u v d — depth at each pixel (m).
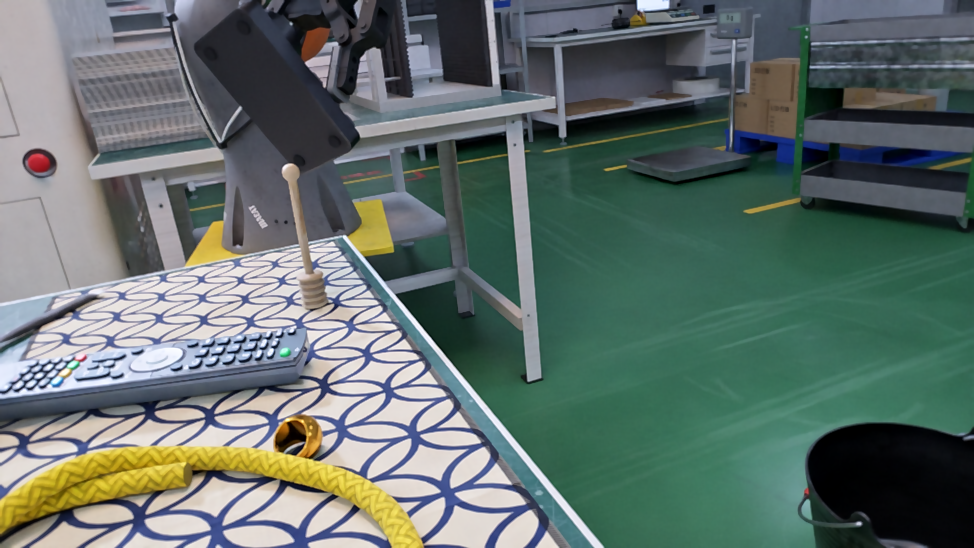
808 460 1.122
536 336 1.855
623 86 6.003
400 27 1.643
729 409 1.683
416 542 0.269
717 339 2.026
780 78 3.853
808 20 6.549
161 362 0.420
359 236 1.170
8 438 0.394
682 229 3.002
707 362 1.906
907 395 1.667
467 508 0.301
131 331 0.526
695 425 1.634
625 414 1.705
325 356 0.454
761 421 1.624
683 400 1.739
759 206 3.209
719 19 3.853
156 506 0.323
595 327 2.178
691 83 5.663
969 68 2.428
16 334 0.531
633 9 5.826
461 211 2.224
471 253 2.969
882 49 2.645
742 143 4.243
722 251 2.703
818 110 3.063
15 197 1.466
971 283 2.218
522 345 2.109
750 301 2.249
